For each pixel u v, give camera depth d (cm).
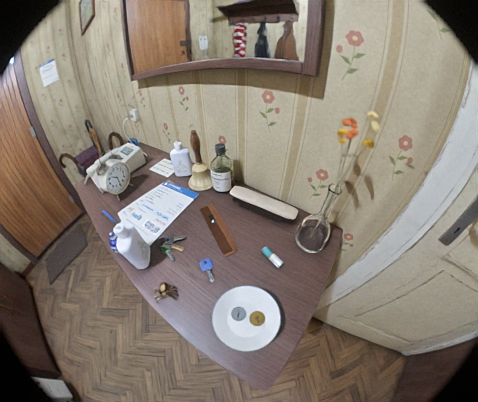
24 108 48.1
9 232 60.0
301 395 52.9
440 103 11.4
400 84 14.5
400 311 40.5
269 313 24.7
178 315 25.1
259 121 34.2
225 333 22.2
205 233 37.4
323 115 25.9
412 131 17.3
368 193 29.0
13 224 64.2
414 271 29.6
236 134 39.9
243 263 32.6
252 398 54.1
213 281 29.8
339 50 17.0
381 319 50.1
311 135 29.6
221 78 31.7
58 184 104.6
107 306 83.9
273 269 31.6
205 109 39.9
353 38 14.4
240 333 22.9
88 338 64.2
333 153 29.1
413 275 30.3
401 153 20.6
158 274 30.3
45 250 101.7
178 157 46.5
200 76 33.8
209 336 23.0
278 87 27.0
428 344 36.4
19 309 38.9
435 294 27.0
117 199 45.0
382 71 15.2
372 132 22.2
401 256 30.7
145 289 27.9
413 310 35.9
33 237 87.2
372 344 66.5
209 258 33.3
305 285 29.0
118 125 79.2
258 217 40.6
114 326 75.4
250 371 18.9
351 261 42.4
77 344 58.0
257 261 32.9
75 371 42.9
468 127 8.8
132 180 51.3
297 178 37.8
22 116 49.4
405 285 33.9
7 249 57.2
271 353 20.9
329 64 19.5
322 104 24.7
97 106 85.3
